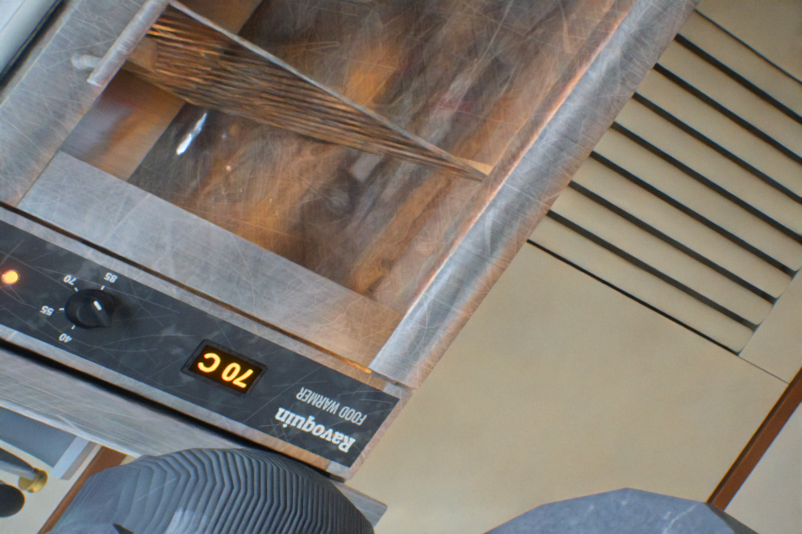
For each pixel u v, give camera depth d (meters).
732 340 2.644
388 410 1.637
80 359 1.475
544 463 2.533
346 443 1.624
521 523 0.083
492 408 2.462
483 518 2.507
